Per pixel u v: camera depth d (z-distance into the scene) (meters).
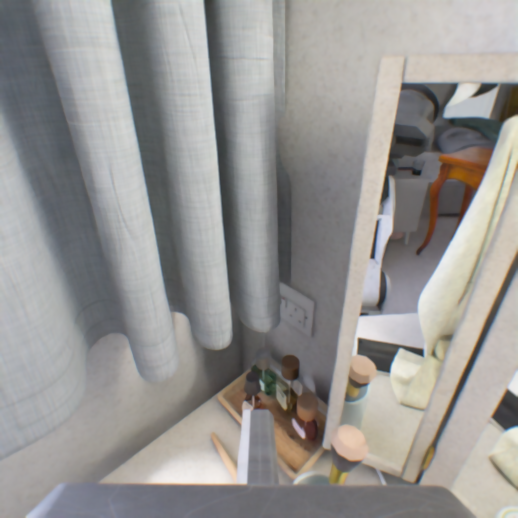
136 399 0.666
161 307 0.373
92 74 0.244
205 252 0.380
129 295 0.346
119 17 0.333
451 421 0.357
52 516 0.067
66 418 0.371
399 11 0.313
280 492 0.073
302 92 0.430
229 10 0.298
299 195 0.500
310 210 0.493
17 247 0.274
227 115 0.351
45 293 0.313
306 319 0.585
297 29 0.403
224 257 0.406
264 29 0.307
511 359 0.286
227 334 0.456
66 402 0.365
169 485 0.075
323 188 0.459
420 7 0.299
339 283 0.500
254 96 0.329
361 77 0.363
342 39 0.365
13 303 0.284
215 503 0.070
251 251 0.420
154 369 0.404
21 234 0.276
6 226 0.262
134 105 0.375
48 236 0.371
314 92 0.416
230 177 0.390
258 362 0.585
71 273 0.415
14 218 0.268
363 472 0.508
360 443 0.358
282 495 0.072
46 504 0.070
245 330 0.799
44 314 0.314
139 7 0.294
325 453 0.533
